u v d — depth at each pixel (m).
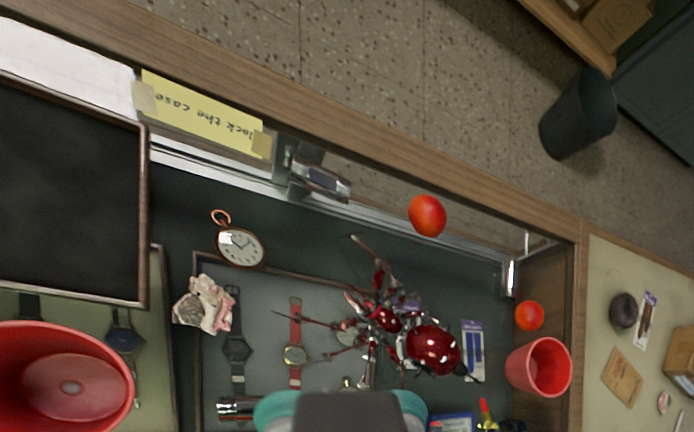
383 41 1.324
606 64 1.667
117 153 0.380
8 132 0.337
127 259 0.390
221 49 0.426
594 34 1.591
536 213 0.730
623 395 0.946
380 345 0.542
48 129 0.351
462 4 1.493
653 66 1.779
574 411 0.848
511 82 1.667
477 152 1.592
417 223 0.554
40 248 0.354
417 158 0.576
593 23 1.549
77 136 0.362
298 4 1.163
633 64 1.616
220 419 0.435
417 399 0.208
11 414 0.333
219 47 0.425
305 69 1.189
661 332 1.037
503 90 1.645
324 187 0.478
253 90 0.447
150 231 0.402
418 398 0.208
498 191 0.672
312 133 0.488
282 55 1.149
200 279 0.422
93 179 0.371
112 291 0.386
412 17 1.379
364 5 1.277
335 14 1.227
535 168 1.791
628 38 1.594
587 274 0.835
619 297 0.854
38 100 0.346
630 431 0.986
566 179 1.921
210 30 1.044
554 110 1.668
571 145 1.732
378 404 0.126
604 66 1.660
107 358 0.374
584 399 0.863
